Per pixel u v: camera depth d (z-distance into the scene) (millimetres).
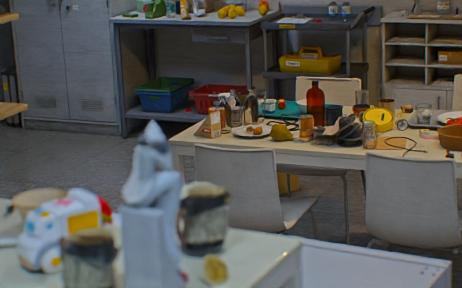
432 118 4695
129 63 7578
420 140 4358
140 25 7169
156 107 7386
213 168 4206
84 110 7622
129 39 7553
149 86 7554
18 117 7930
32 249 2114
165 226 1895
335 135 4381
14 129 7902
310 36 7245
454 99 5315
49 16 7527
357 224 5502
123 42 7474
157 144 1847
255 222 4228
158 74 7847
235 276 2078
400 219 3998
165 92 7288
